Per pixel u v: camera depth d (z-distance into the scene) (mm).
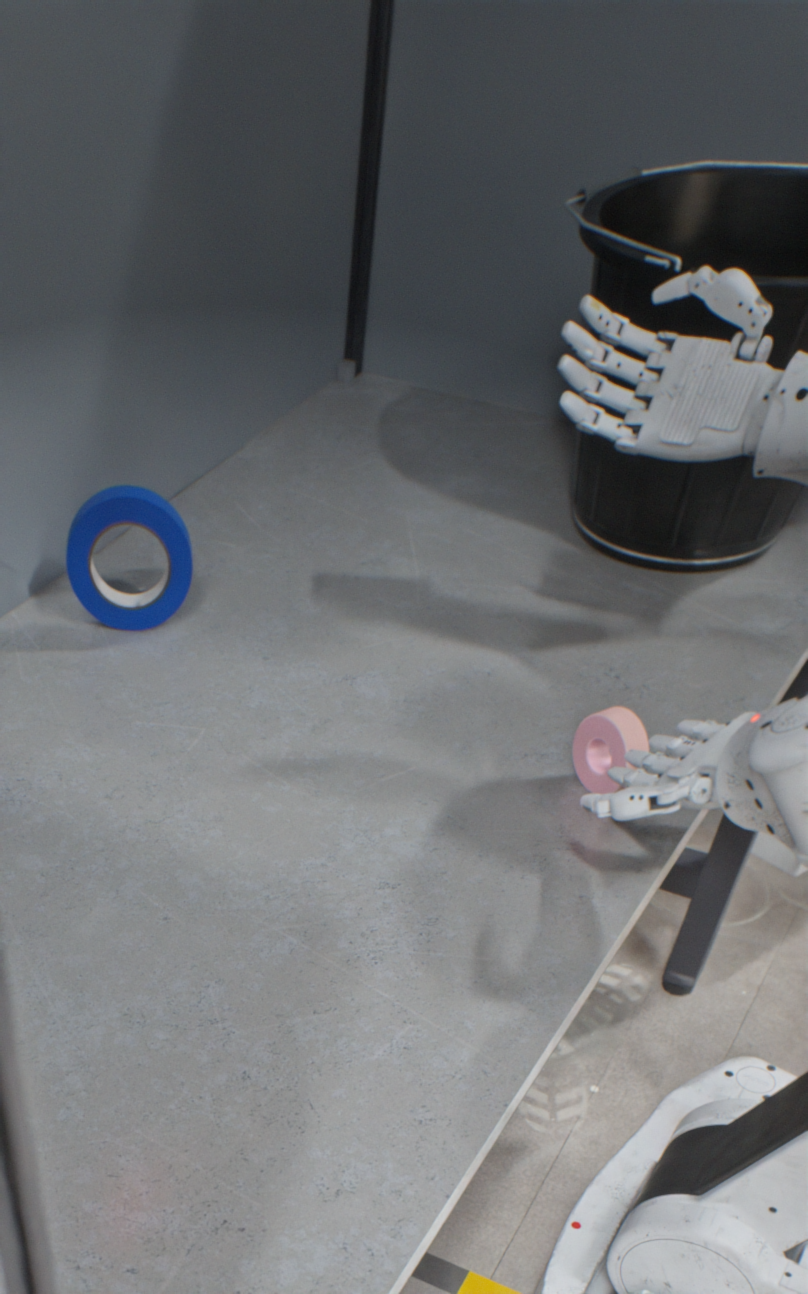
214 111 1345
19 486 1302
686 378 1054
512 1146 1881
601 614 1378
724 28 1385
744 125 1423
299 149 1492
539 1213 1802
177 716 1248
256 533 1485
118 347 1352
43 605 1374
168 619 1362
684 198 1398
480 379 1703
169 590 1316
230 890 1082
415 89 1548
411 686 1288
